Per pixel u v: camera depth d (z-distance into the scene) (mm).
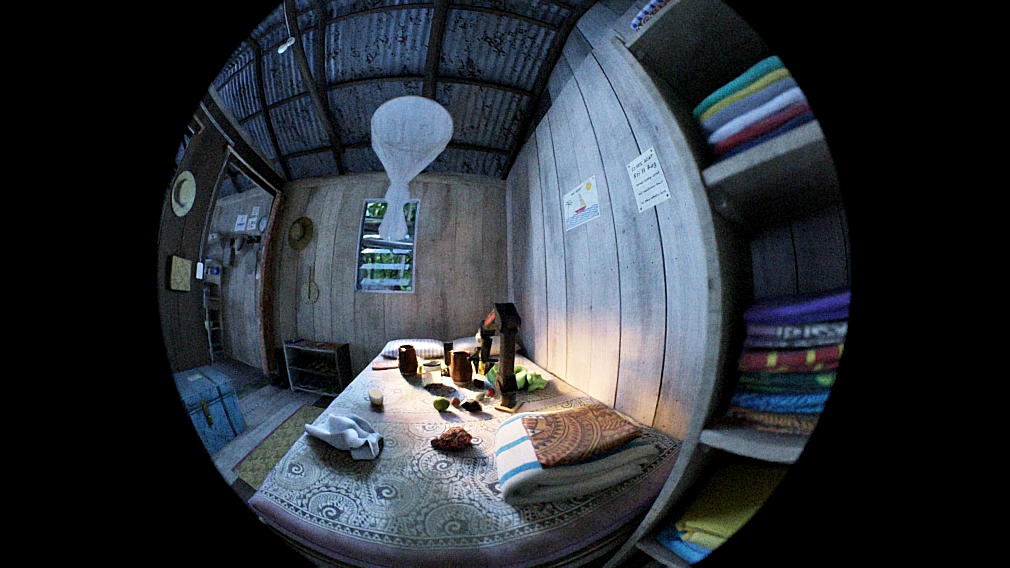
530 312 1698
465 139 1935
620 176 780
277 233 1479
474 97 1519
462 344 1647
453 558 118
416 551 115
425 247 2082
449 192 2216
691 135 214
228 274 1136
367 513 175
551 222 1394
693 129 231
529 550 149
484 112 1692
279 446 460
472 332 2126
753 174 119
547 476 308
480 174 2403
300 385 1246
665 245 596
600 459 342
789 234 164
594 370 923
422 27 801
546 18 830
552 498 290
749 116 85
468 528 206
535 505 278
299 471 186
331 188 1806
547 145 1407
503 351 810
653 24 134
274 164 1229
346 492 211
